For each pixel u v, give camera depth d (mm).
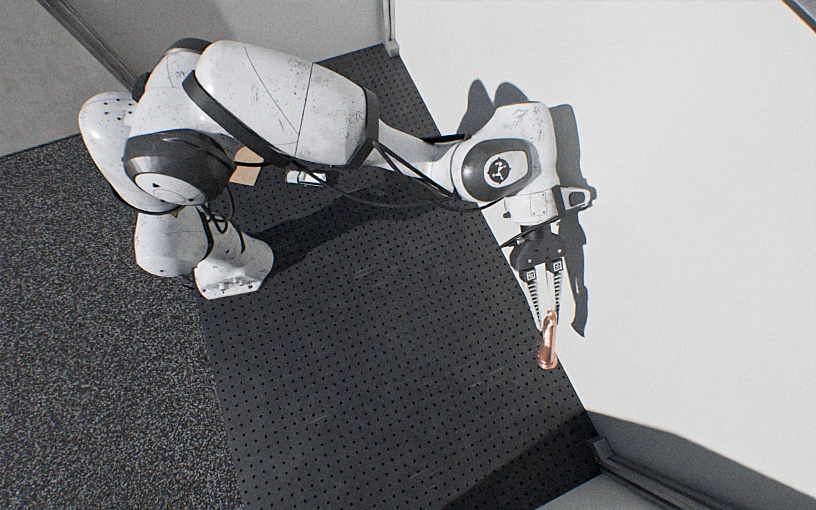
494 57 681
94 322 1693
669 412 580
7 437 1526
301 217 1028
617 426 759
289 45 1125
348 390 880
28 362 1627
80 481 1481
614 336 647
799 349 355
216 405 1590
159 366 1637
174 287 1758
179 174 359
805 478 400
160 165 350
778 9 277
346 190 1061
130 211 1884
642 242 499
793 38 275
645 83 406
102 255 1802
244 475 814
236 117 346
